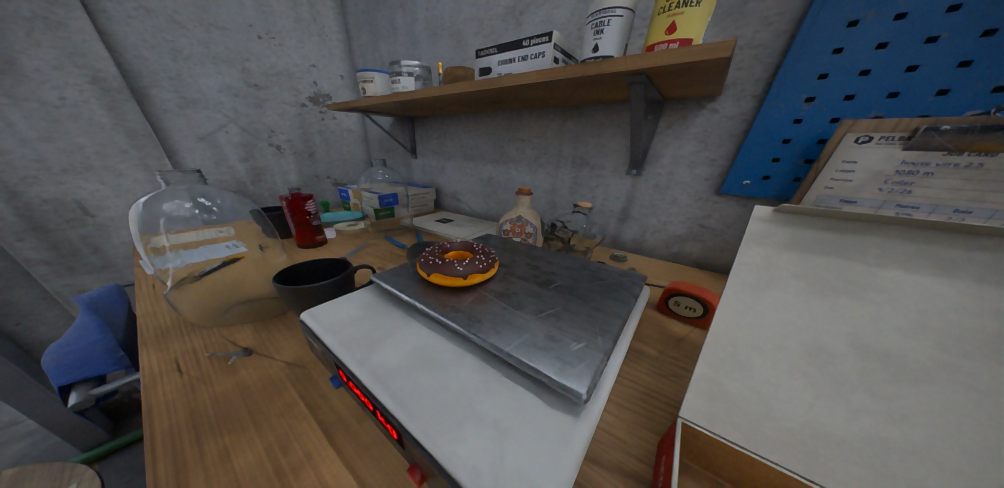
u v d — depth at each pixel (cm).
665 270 55.5
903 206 34.1
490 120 75.3
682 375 29.3
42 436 81.3
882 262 18.4
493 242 44.8
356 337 24.3
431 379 20.2
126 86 61.0
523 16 59.9
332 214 86.4
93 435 77.9
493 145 77.8
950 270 16.9
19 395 65.7
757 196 45.8
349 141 113.2
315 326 25.8
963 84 31.4
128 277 70.8
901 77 33.7
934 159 31.6
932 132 30.5
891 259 18.2
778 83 39.8
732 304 21.1
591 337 22.7
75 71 55.7
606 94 47.5
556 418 17.5
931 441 14.9
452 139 86.8
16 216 56.0
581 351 21.0
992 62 30.0
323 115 102.6
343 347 23.1
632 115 43.5
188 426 22.6
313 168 106.1
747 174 45.7
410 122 95.6
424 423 17.0
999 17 28.9
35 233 58.3
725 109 45.7
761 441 17.7
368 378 20.2
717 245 53.6
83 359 34.3
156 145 67.1
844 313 18.3
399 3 79.5
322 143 105.6
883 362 16.7
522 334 22.8
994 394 14.6
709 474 20.1
